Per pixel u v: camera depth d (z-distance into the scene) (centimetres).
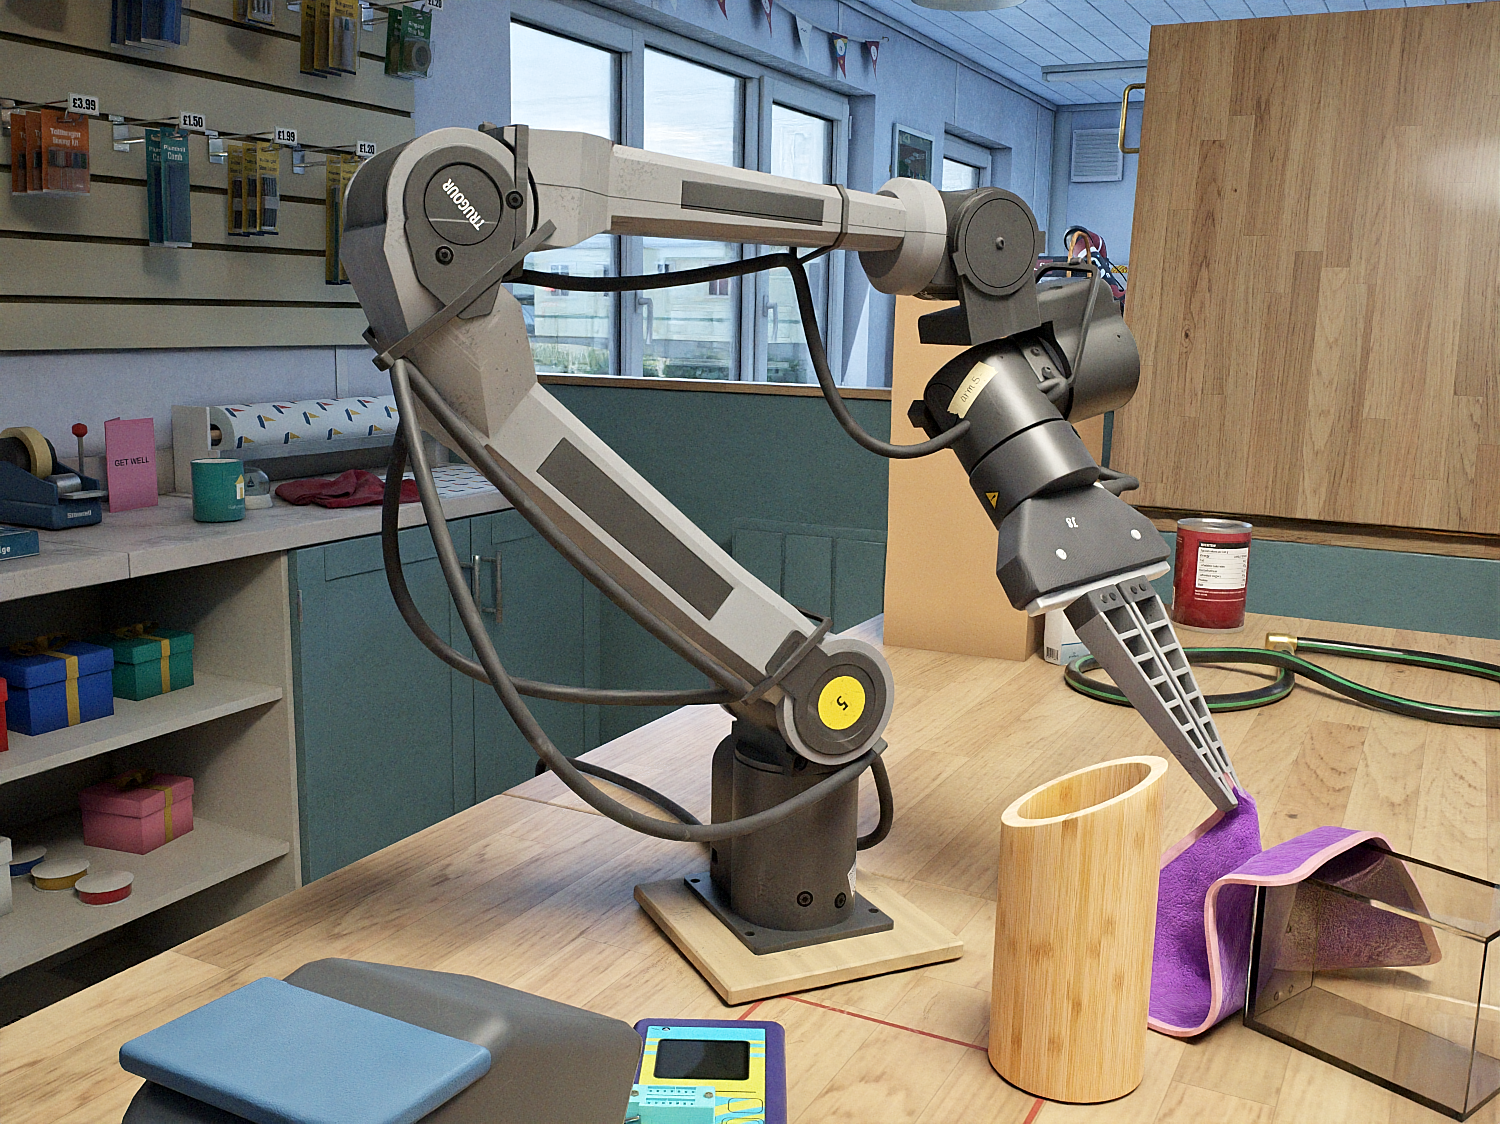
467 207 53.4
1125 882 54.4
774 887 68.0
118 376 237.1
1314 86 221.1
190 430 242.2
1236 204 226.8
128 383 239.0
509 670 267.3
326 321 276.0
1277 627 145.7
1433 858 82.8
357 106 279.2
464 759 257.0
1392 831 87.1
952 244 66.4
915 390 129.6
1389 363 216.6
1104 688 115.5
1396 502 216.4
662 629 60.3
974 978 66.7
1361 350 218.4
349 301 281.0
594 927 71.5
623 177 58.2
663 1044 54.9
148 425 229.3
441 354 54.7
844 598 262.7
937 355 128.6
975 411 68.9
